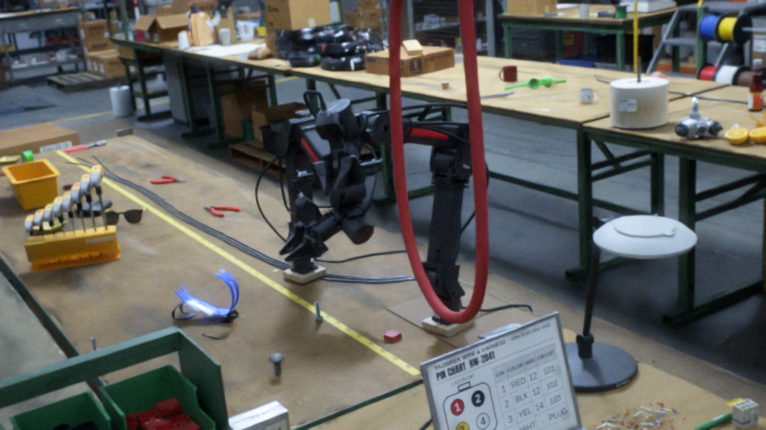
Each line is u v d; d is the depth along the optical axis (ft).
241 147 24.698
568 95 14.806
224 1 24.708
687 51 31.315
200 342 7.139
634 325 13.194
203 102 30.080
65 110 35.348
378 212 19.395
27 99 38.194
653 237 5.240
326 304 7.612
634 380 5.956
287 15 21.236
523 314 7.042
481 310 7.097
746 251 15.445
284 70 20.432
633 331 13.016
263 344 6.995
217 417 4.259
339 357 6.663
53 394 6.549
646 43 24.694
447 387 5.010
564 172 20.927
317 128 5.663
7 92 41.331
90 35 43.136
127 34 29.565
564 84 15.720
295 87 35.512
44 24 43.706
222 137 26.728
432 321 6.925
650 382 5.914
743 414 5.291
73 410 4.302
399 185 4.682
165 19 27.249
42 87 41.844
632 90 12.203
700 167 20.291
